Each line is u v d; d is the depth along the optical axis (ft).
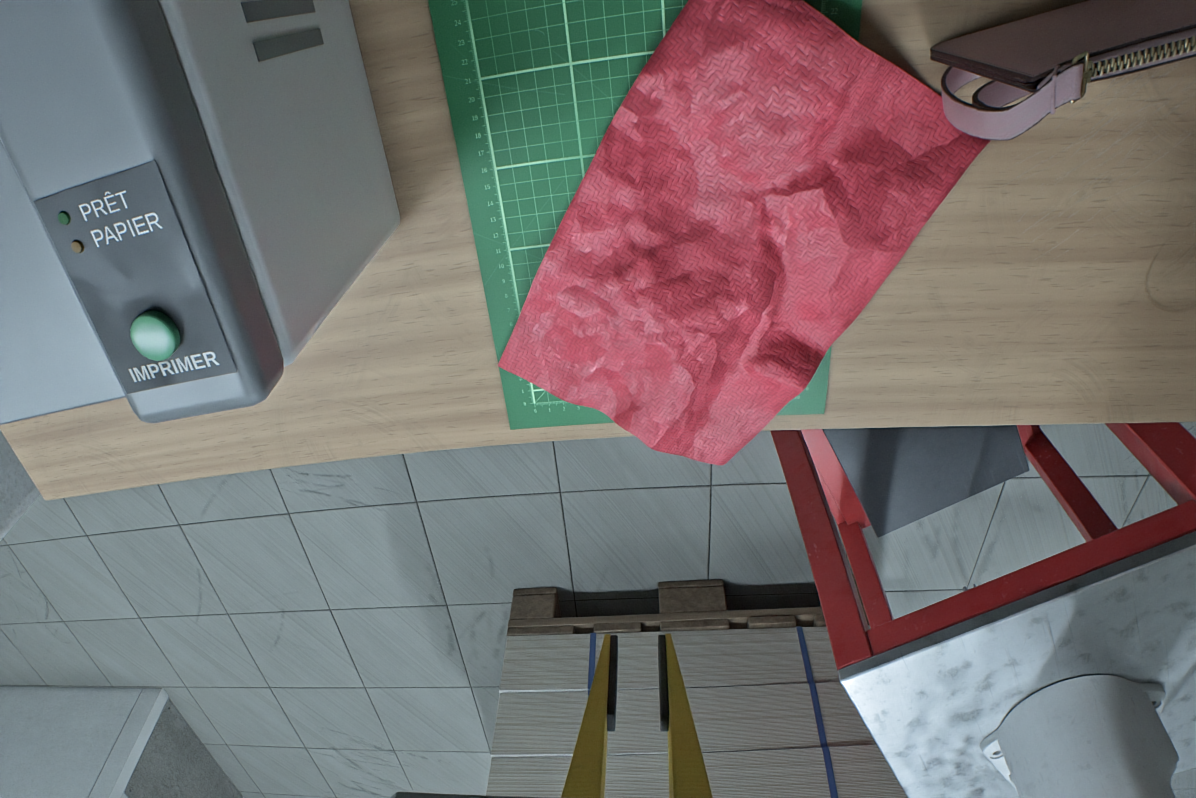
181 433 1.808
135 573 5.962
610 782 4.217
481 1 1.045
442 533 5.209
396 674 6.438
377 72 1.153
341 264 1.041
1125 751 1.829
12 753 6.898
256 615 6.132
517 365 1.545
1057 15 0.871
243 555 5.631
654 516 4.840
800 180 1.171
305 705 6.990
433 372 1.604
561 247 1.320
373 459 4.817
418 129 1.221
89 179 0.644
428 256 1.405
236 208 0.757
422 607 5.783
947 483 3.373
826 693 4.298
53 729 7.037
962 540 4.546
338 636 6.177
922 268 1.256
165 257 0.701
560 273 1.341
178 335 0.765
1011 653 1.972
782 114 1.059
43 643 6.945
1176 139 1.002
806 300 1.325
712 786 4.040
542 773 4.366
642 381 1.493
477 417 1.676
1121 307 1.221
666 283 1.324
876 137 1.097
